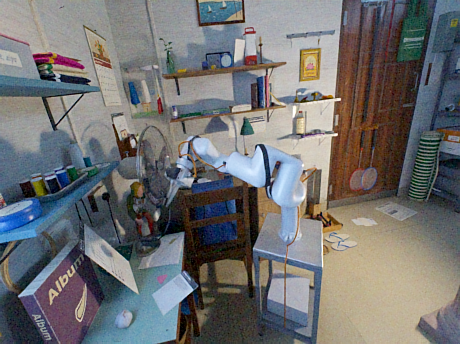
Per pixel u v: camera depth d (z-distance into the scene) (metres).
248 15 1.609
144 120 1.728
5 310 0.519
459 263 1.505
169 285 0.753
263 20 1.636
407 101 2.059
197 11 1.535
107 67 1.327
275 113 1.885
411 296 1.322
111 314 0.674
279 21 1.656
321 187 2.217
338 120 2.006
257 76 1.761
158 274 0.808
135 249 0.931
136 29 1.524
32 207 0.456
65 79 0.626
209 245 1.329
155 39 1.552
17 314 0.548
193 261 1.257
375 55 1.865
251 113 1.851
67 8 0.973
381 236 1.846
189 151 0.792
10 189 0.574
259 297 1.100
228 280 1.591
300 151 2.045
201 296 1.357
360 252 1.703
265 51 1.709
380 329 1.169
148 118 1.728
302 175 1.476
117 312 0.678
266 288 1.345
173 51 1.605
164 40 1.573
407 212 2.115
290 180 0.676
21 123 0.638
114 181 1.231
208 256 1.273
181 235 1.024
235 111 1.610
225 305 1.405
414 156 2.283
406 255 1.623
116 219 1.192
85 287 0.643
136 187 0.828
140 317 0.653
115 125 1.332
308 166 2.112
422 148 2.117
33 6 0.739
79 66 0.720
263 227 1.152
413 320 1.193
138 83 1.636
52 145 0.758
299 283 1.222
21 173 0.615
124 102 1.581
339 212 2.253
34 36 0.739
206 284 1.579
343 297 1.365
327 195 2.262
